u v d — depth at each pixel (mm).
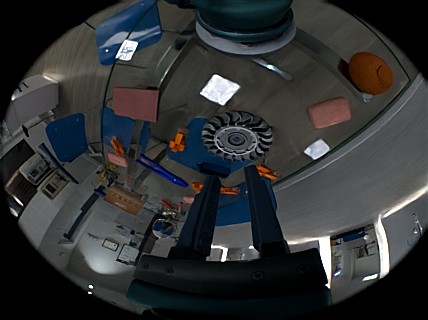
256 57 176
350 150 939
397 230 226
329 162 1083
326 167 1099
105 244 1907
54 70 610
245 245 1218
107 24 195
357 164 811
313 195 1037
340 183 869
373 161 683
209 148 327
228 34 98
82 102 1041
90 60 652
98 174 1503
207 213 90
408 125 431
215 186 129
